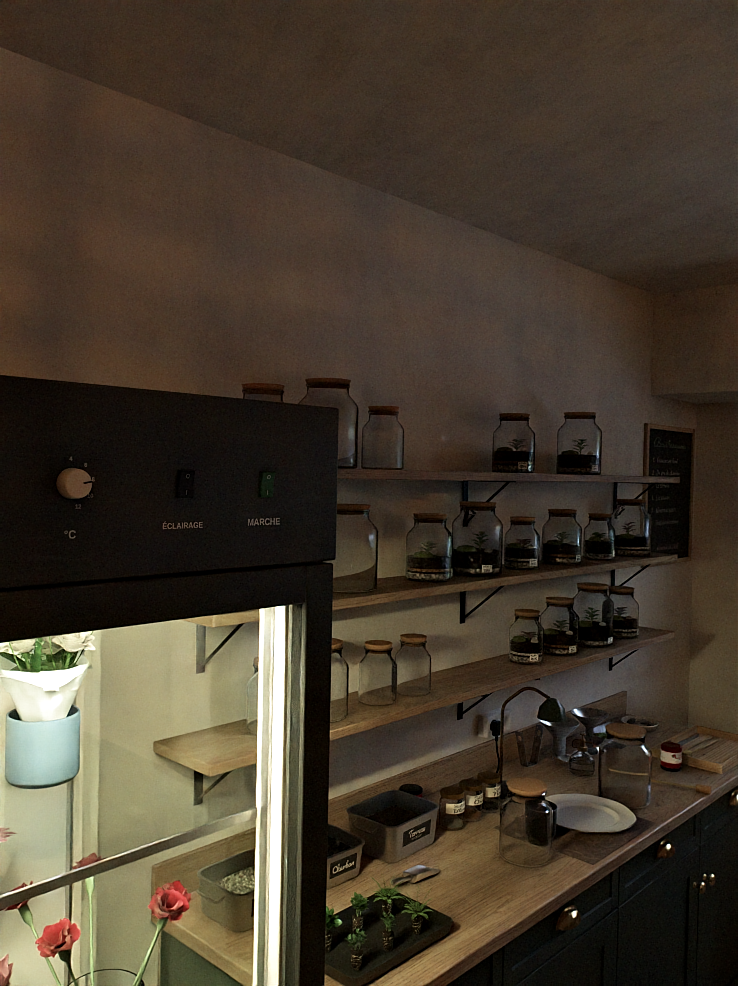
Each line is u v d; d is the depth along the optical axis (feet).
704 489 12.664
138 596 3.063
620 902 7.378
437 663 8.349
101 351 5.635
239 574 3.395
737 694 12.331
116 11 4.667
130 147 5.746
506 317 9.034
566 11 4.570
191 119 6.091
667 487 11.981
